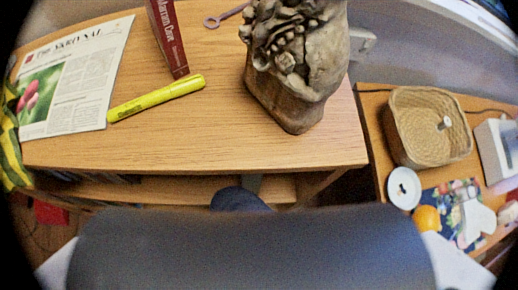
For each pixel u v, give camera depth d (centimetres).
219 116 25.6
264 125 25.6
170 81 26.9
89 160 22.1
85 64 26.5
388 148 48.4
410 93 47.9
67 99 24.1
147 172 23.3
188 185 49.8
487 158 46.3
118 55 27.3
